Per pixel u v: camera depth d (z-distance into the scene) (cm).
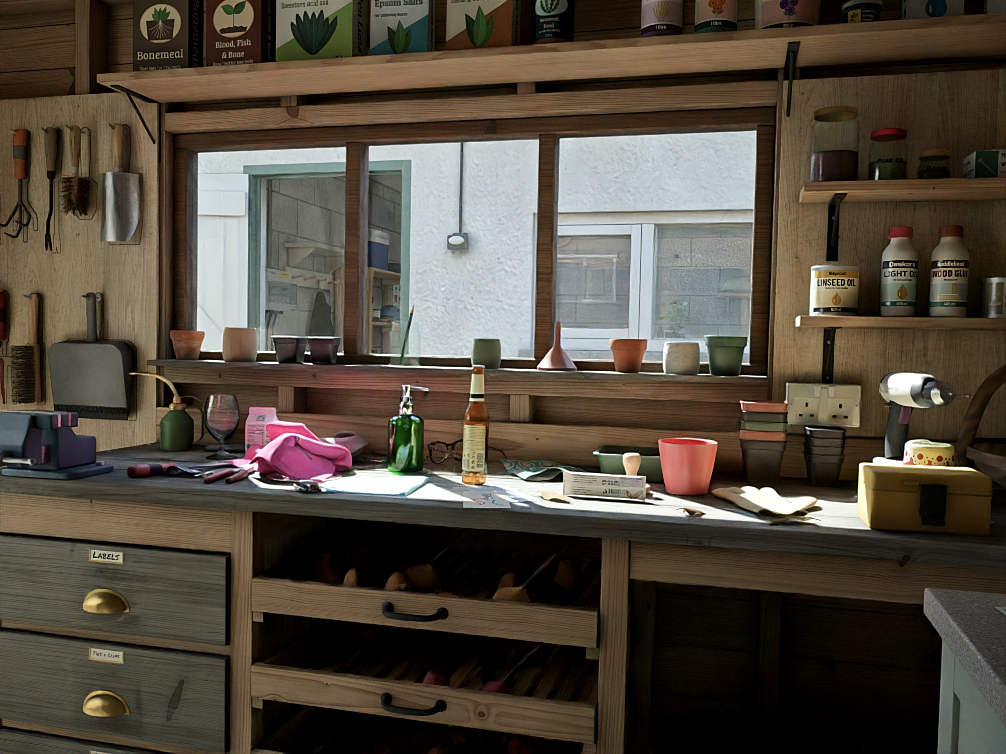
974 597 106.5
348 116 213.7
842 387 181.7
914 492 134.0
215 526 162.6
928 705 191.9
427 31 196.5
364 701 155.2
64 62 241.9
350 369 208.0
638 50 178.8
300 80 204.4
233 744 163.2
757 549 135.1
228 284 422.9
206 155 429.4
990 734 89.0
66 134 233.0
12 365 231.8
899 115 181.3
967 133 178.3
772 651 193.1
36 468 170.0
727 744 184.6
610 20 203.7
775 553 137.6
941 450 144.5
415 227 403.4
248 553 160.9
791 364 188.6
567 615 145.2
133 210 225.7
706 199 370.0
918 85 180.2
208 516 162.9
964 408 180.3
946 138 179.3
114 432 232.7
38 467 169.9
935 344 181.3
